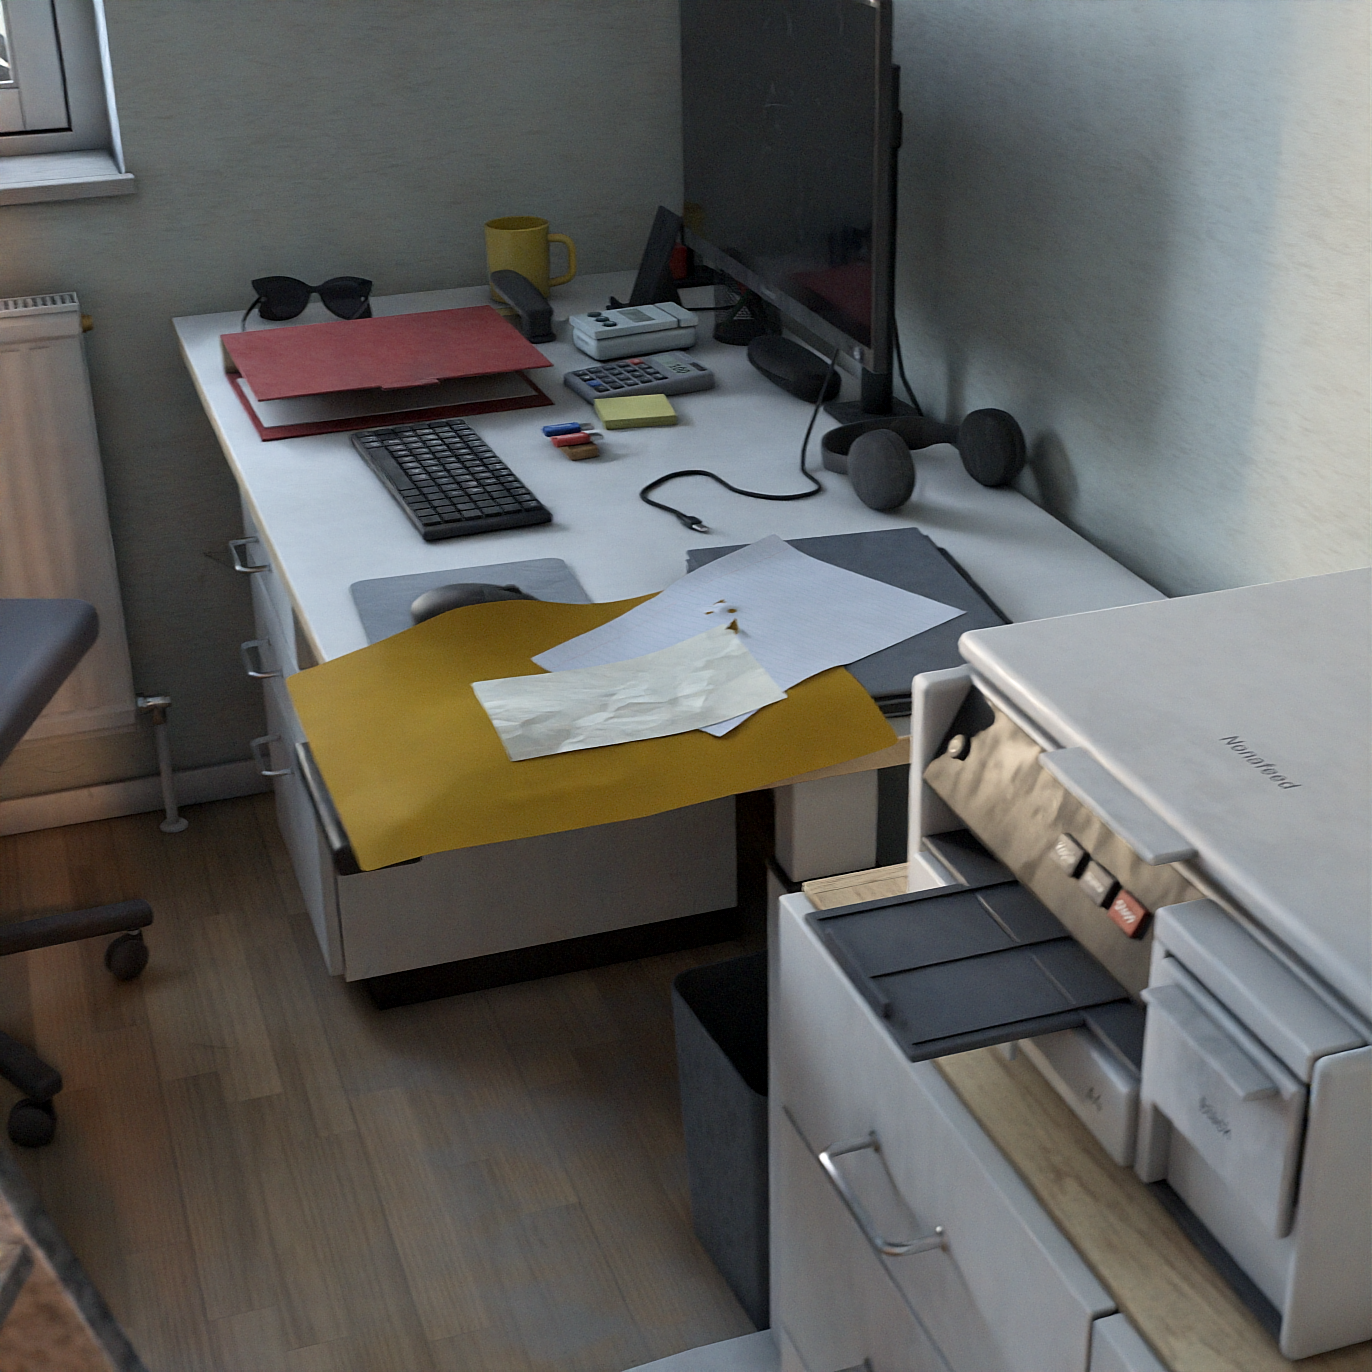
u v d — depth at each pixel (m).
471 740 1.558
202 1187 2.221
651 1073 2.387
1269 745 1.124
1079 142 1.884
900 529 1.885
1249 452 1.701
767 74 2.062
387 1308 2.049
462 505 1.988
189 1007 2.526
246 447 2.204
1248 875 1.004
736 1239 2.000
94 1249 2.136
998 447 2.011
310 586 1.858
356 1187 2.216
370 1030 2.475
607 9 2.742
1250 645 1.239
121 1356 1.386
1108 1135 1.100
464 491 2.028
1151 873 1.077
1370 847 1.024
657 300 2.585
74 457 2.659
